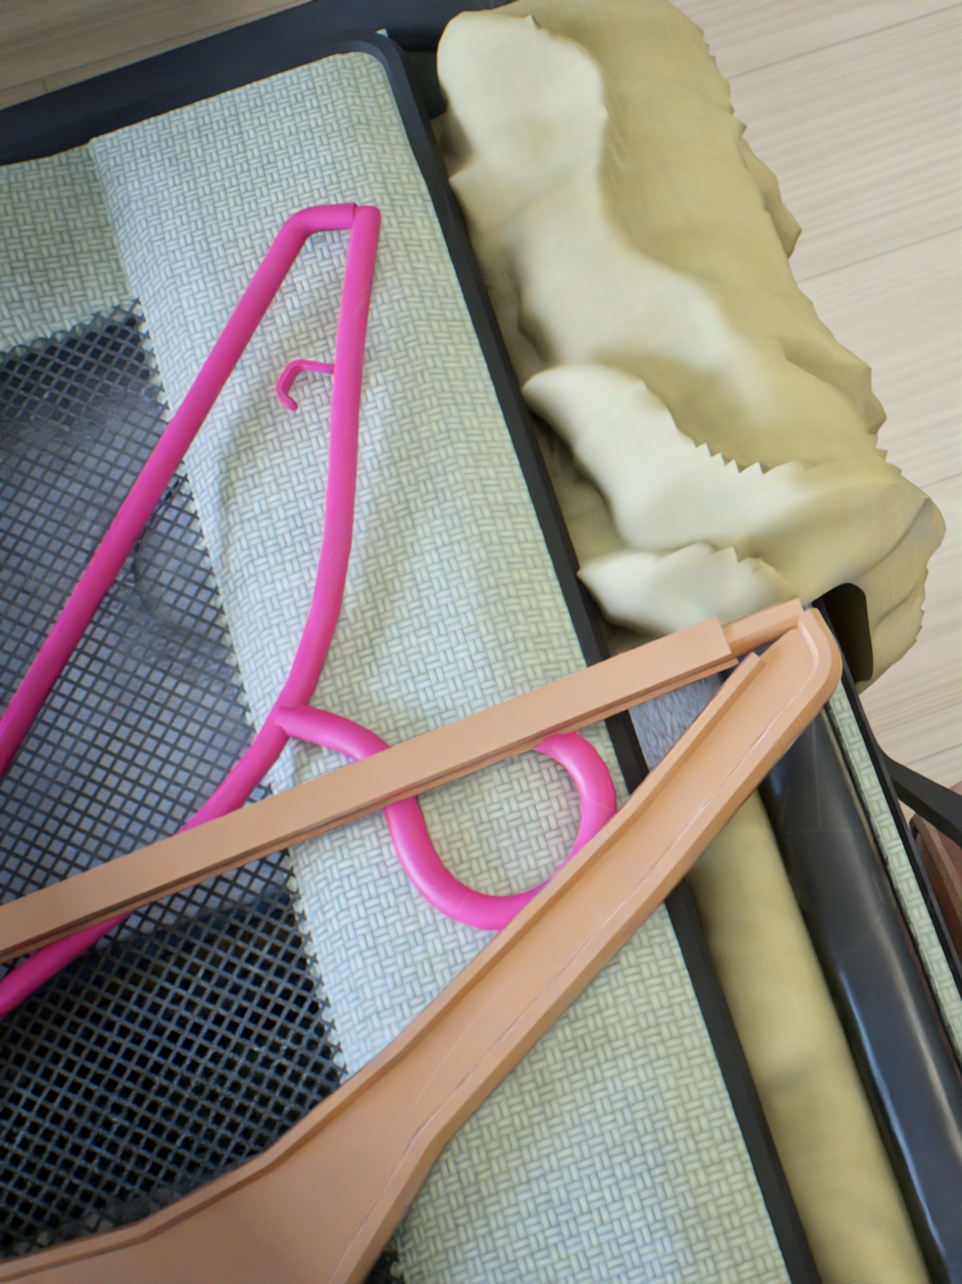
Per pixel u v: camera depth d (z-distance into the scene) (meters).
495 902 0.499
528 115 0.587
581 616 0.539
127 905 0.501
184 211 0.578
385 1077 0.481
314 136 0.588
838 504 0.539
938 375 1.423
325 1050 0.741
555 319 0.566
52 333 0.575
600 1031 0.493
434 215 0.583
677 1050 0.496
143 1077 0.504
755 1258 0.480
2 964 0.516
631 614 0.539
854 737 0.573
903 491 0.554
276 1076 0.503
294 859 0.520
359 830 0.512
